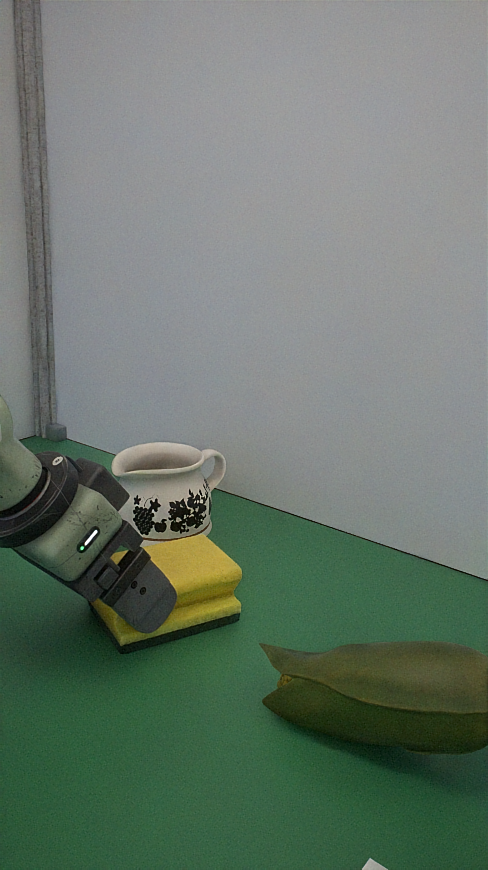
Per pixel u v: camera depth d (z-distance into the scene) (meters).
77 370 0.910
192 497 0.676
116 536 0.480
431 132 0.595
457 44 0.569
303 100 0.653
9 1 0.799
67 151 0.834
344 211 0.654
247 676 0.511
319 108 0.646
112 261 0.833
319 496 0.741
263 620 0.577
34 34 0.812
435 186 0.603
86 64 0.789
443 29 0.573
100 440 0.915
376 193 0.633
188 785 0.418
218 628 0.564
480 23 0.557
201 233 0.751
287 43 0.650
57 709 0.472
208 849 0.380
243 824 0.395
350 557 0.683
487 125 0.570
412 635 0.568
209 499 0.698
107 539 0.474
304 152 0.664
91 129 0.806
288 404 0.737
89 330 0.881
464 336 0.617
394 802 0.414
